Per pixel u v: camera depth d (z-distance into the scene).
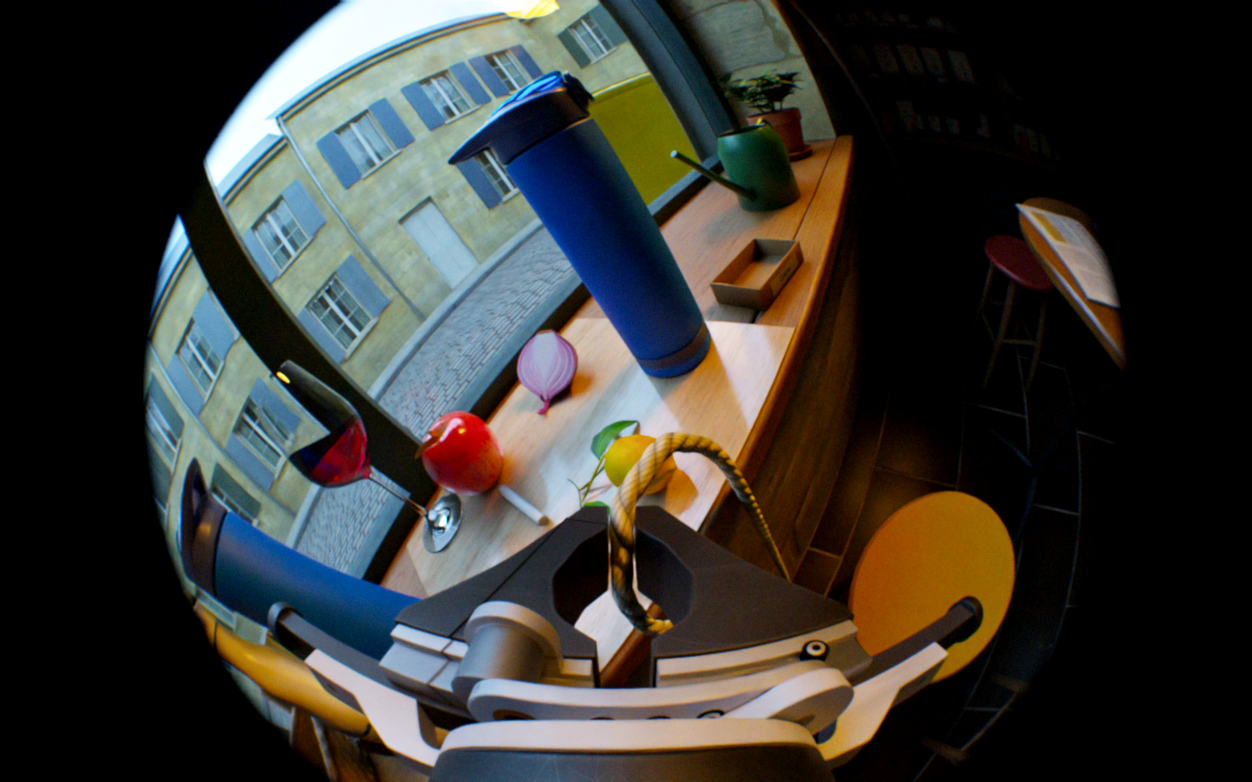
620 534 0.112
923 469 0.726
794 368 0.255
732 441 0.224
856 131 1.042
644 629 0.125
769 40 0.434
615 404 0.305
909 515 0.359
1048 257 0.148
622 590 0.113
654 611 0.174
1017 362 0.637
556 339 0.340
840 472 0.882
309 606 0.101
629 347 0.285
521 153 0.165
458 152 0.161
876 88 0.876
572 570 0.087
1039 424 0.484
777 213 0.412
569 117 0.152
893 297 1.150
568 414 0.329
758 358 0.260
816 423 0.559
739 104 0.662
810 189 0.425
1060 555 0.228
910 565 0.315
